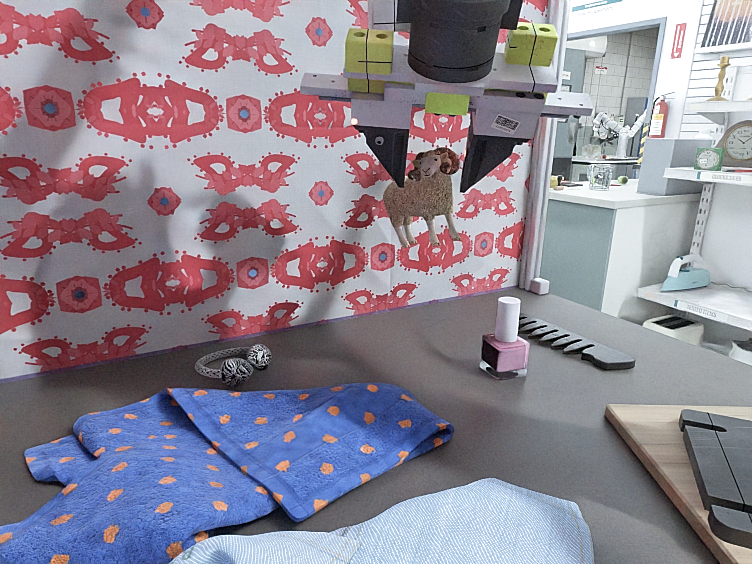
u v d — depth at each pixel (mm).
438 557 256
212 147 478
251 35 470
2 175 404
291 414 368
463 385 453
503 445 368
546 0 629
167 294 493
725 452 328
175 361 489
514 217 698
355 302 604
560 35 635
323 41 504
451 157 402
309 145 525
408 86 341
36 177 416
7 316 431
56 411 400
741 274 2225
